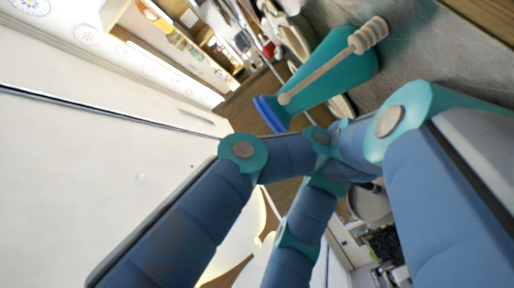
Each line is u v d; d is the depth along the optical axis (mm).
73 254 1271
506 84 102
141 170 2116
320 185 65
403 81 179
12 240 1098
